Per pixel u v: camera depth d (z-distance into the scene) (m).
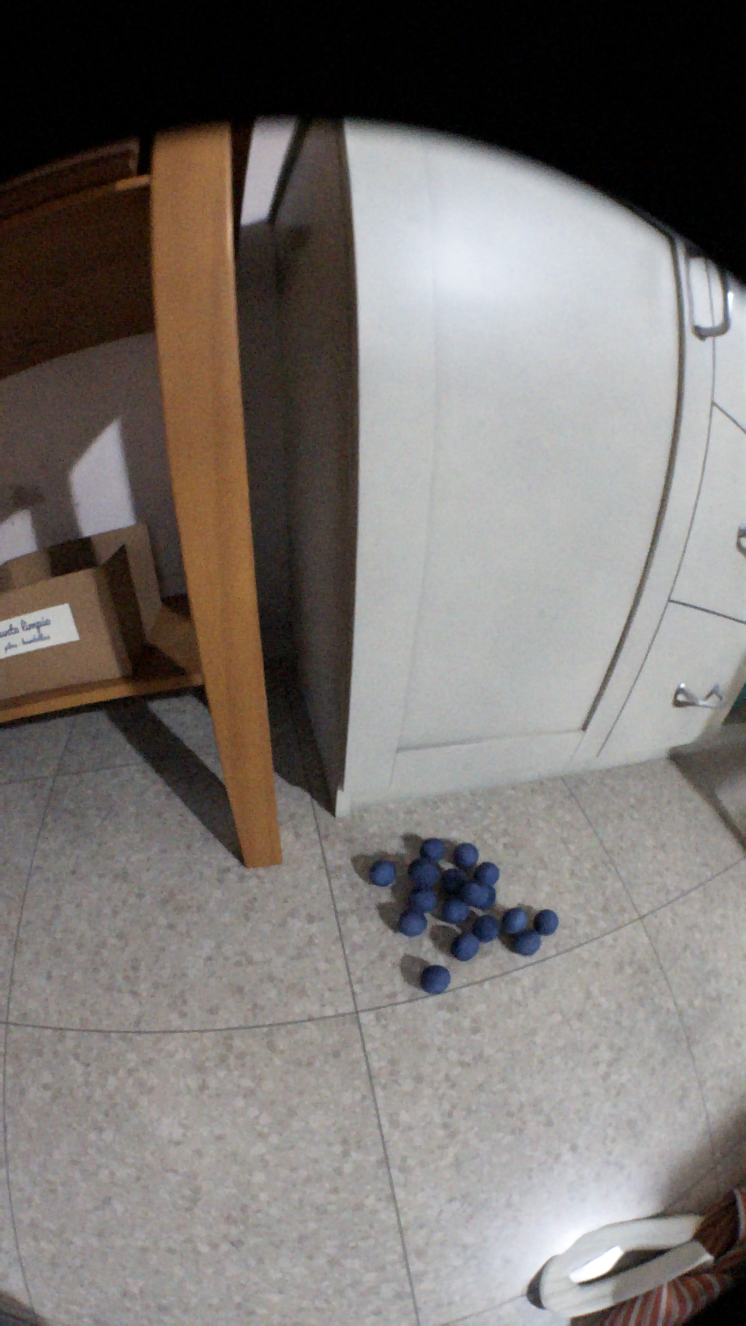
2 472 0.437
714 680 0.419
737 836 0.465
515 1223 0.193
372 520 0.261
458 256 0.094
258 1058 0.349
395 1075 0.330
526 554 0.293
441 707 0.415
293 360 0.322
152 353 0.358
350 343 0.169
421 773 0.476
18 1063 0.319
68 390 0.369
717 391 0.110
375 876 0.462
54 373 0.338
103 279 0.133
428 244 0.087
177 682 0.491
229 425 0.173
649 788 0.557
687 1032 0.286
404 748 0.450
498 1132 0.272
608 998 0.347
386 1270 0.179
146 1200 0.234
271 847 0.472
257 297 0.307
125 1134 0.283
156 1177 0.254
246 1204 0.240
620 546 0.281
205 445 0.180
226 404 0.163
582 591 0.321
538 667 0.389
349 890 0.477
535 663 0.384
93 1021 0.366
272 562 0.673
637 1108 0.245
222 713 0.327
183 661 0.508
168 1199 0.238
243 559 0.239
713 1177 0.128
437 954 0.416
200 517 0.214
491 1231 0.193
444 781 0.544
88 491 0.513
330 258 0.125
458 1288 0.147
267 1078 0.334
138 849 0.522
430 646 0.359
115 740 0.670
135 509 0.557
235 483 0.201
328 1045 0.356
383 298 0.130
